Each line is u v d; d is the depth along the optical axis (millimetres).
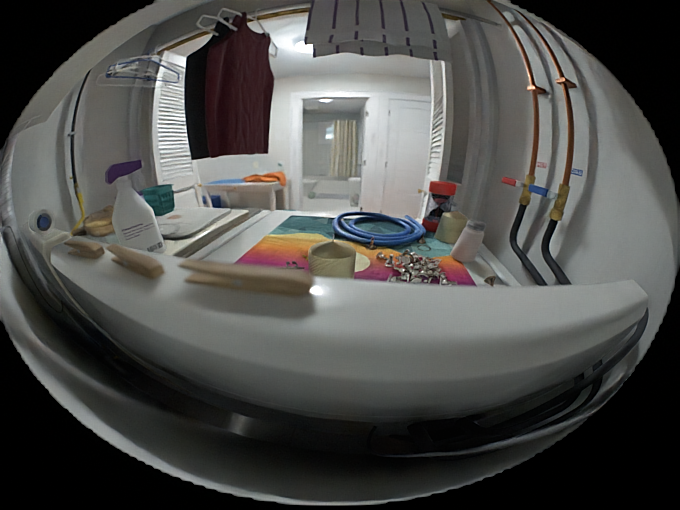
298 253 463
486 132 571
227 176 2896
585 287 94
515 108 410
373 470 121
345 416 147
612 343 54
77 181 540
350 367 75
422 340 77
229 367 94
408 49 359
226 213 724
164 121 821
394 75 1875
